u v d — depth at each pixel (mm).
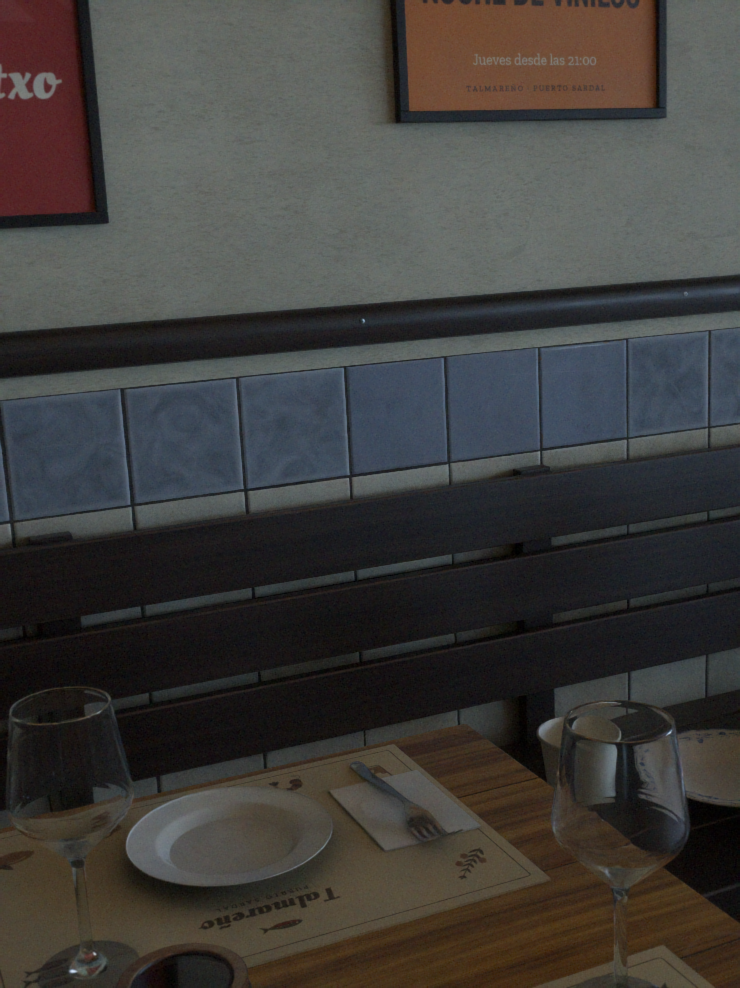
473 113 1652
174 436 1583
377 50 1600
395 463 1715
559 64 1699
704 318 1881
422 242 1673
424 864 957
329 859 972
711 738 1782
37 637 1522
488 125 1682
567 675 1838
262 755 1712
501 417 1770
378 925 877
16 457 1508
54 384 1511
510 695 1803
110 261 1512
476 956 838
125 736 1577
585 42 1709
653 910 882
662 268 1835
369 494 1707
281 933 873
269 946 858
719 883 1455
